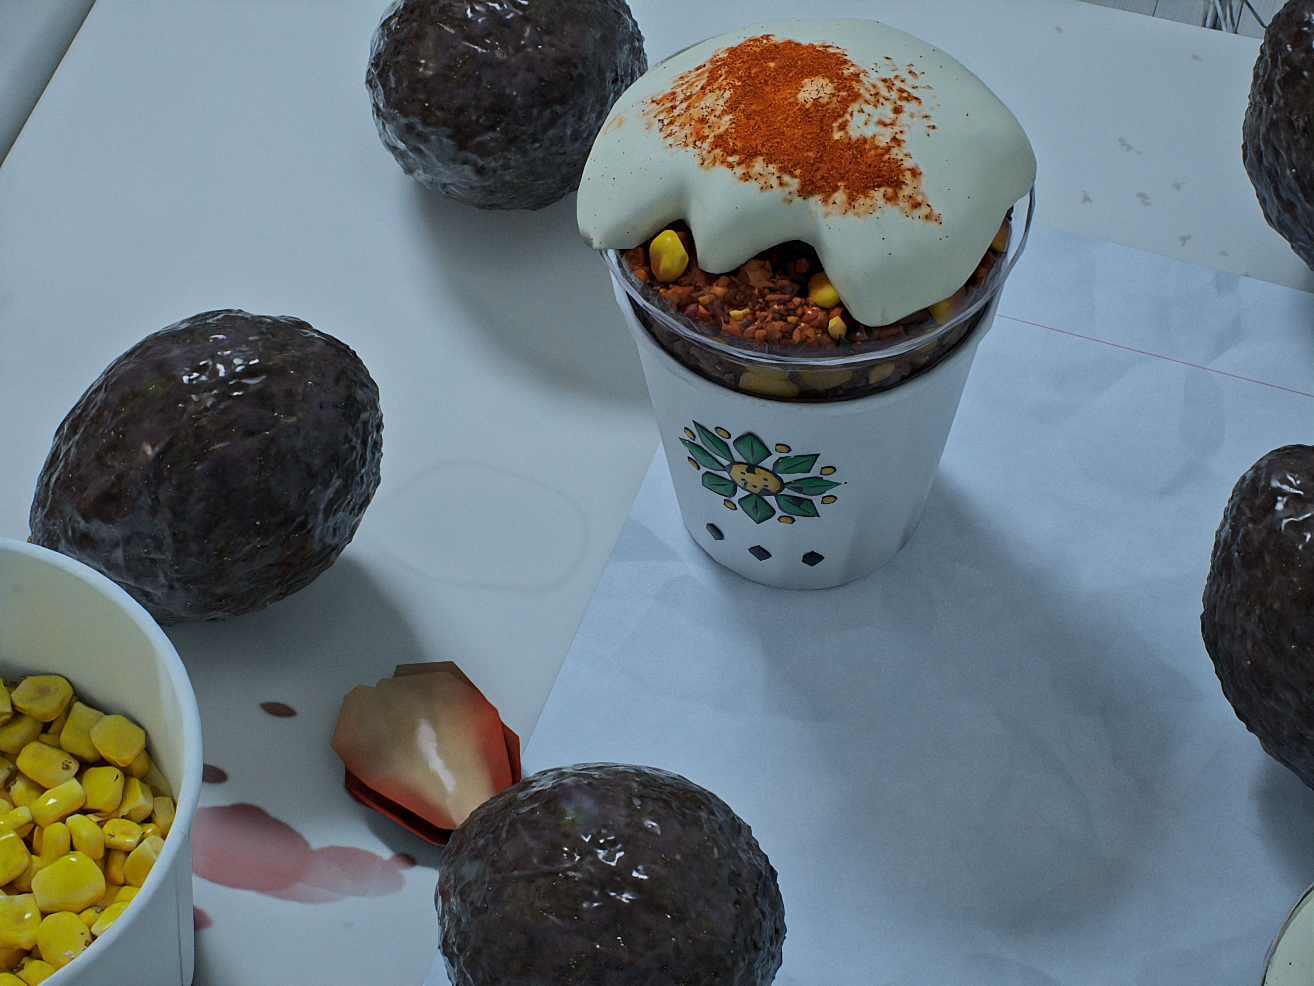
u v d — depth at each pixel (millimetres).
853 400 699
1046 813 742
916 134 684
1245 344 821
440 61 790
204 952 726
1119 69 878
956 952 721
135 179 862
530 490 799
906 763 750
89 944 680
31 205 857
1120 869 733
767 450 719
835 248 677
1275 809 741
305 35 891
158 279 841
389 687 760
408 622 777
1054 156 860
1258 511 706
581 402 815
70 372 824
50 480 746
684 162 687
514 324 830
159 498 722
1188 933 723
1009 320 827
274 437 718
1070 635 770
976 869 734
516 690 765
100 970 646
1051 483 796
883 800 745
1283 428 805
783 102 688
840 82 687
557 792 665
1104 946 722
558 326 829
